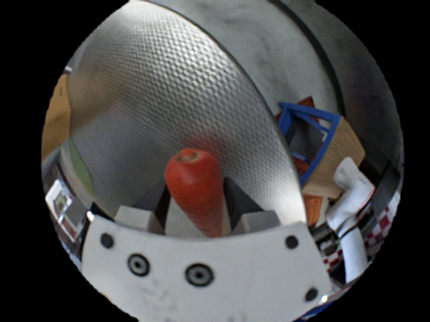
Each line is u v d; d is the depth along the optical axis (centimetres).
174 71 5.9
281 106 70.3
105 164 10.6
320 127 65.0
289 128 67.2
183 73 6.0
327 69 47.2
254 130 8.0
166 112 7.4
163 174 10.6
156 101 7.0
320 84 58.1
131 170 10.7
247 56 56.8
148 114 7.5
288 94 68.9
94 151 9.5
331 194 40.4
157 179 11.0
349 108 45.5
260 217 5.3
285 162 9.3
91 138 8.4
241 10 29.5
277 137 8.2
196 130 8.2
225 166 9.7
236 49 54.2
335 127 25.2
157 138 8.6
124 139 8.6
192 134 8.4
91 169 11.8
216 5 25.9
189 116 7.6
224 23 40.2
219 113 7.5
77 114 5.8
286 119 65.6
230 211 7.2
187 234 18.8
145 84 6.1
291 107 56.2
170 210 14.1
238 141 8.5
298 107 49.3
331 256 139.2
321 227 222.4
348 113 49.9
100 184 13.8
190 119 7.8
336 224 22.0
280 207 12.9
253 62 59.0
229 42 51.0
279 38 43.3
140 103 6.9
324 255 165.6
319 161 32.1
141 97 6.7
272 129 7.9
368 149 33.2
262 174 10.1
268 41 47.0
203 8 28.0
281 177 10.2
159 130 8.2
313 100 67.1
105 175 11.9
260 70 61.9
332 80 51.7
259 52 53.9
